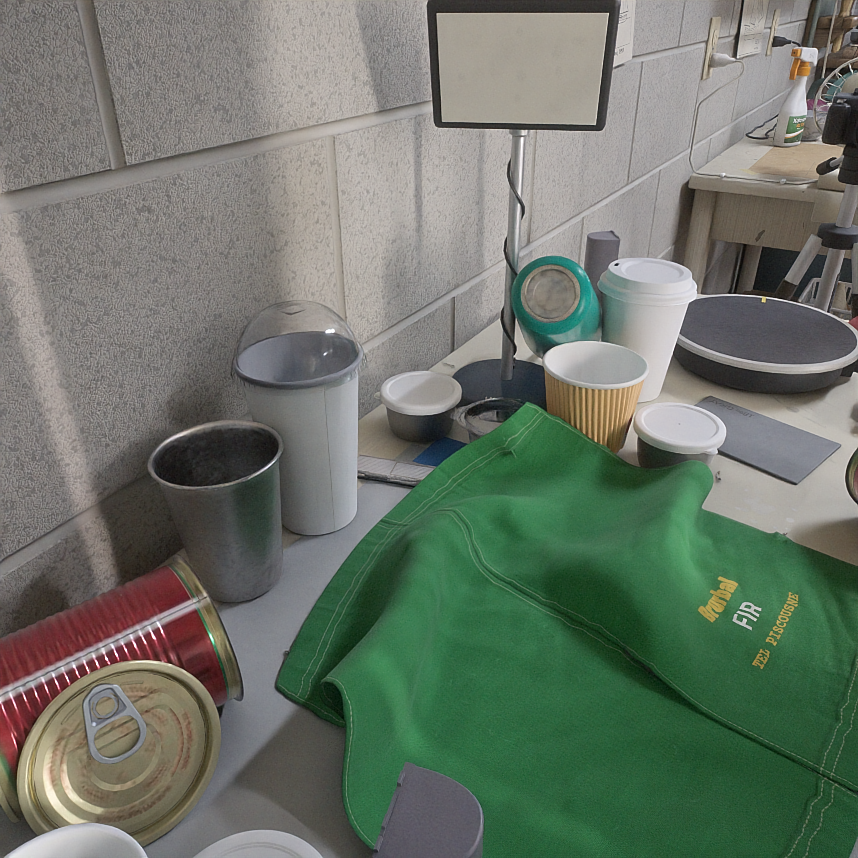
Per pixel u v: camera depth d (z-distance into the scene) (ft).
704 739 1.340
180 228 1.636
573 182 3.547
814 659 1.498
